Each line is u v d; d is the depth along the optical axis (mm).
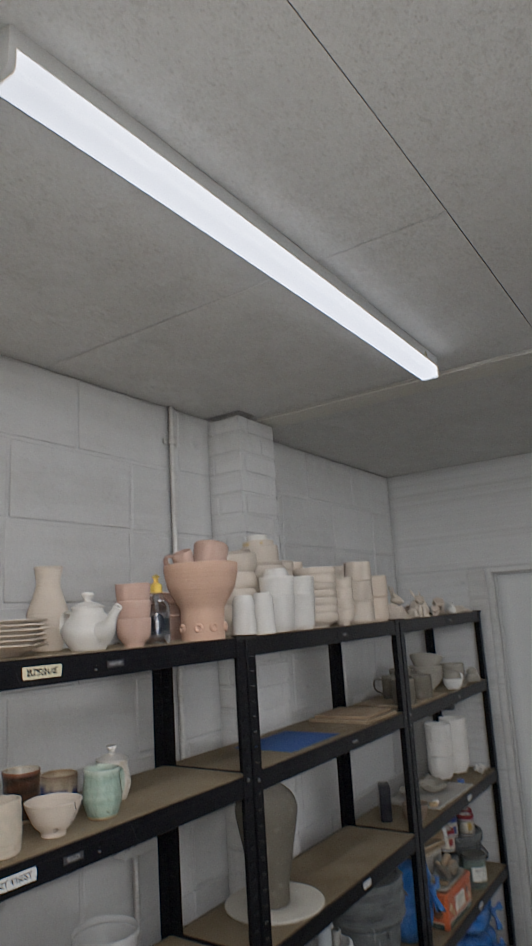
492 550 3475
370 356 1984
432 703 2715
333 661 2695
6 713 1638
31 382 1872
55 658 1245
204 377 2073
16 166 1065
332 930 2032
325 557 3111
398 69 917
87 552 1939
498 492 3499
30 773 1350
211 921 1800
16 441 1798
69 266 1380
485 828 3288
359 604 2414
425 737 3526
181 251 1353
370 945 2170
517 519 3425
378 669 3375
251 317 1675
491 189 1204
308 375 2113
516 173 1161
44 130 991
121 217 1224
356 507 3477
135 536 2112
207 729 2236
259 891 1617
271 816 1845
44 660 1225
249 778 1657
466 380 2214
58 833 1240
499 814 3236
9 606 1698
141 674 2035
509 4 819
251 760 1683
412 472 3756
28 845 1197
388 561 3696
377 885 2236
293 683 2719
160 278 1455
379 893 2190
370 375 2149
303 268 1366
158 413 2304
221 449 2464
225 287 1514
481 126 1039
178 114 978
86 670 1300
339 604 2288
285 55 883
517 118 1024
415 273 1501
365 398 2340
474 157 1113
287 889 1861
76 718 1805
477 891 2895
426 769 3498
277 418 2515
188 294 1536
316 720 2394
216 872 2151
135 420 2202
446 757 3141
